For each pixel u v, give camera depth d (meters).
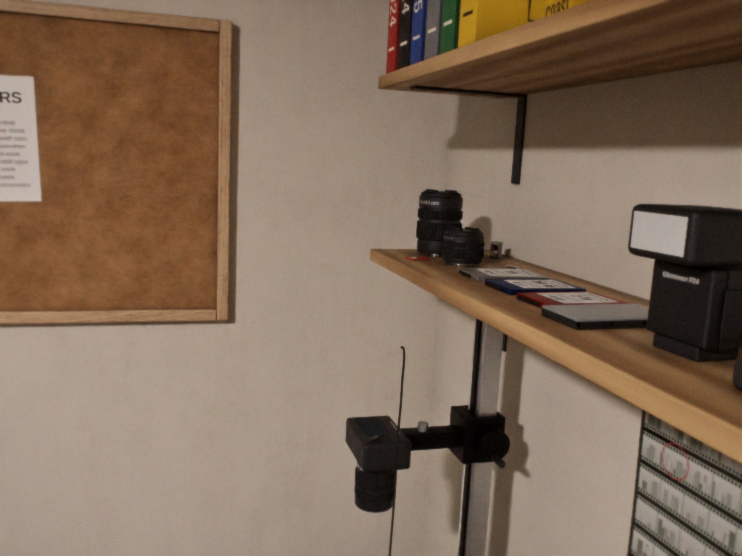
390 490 1.014
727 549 0.701
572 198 0.975
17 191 1.199
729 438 0.415
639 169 0.835
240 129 1.299
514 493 1.140
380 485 0.998
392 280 1.434
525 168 1.105
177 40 1.229
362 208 1.390
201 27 1.229
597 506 0.918
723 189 0.708
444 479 1.433
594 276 0.924
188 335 1.339
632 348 0.585
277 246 1.356
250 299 1.360
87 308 1.265
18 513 1.309
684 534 0.760
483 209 1.254
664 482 0.790
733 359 0.566
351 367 1.443
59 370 1.285
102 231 1.250
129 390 1.326
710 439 0.430
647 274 0.821
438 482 1.465
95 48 1.195
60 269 1.241
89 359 1.296
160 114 1.242
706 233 0.517
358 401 1.460
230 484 1.415
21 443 1.289
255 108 1.300
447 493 1.417
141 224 1.266
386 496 1.007
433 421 1.493
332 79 1.330
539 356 1.063
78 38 1.186
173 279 1.298
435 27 0.890
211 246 1.307
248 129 1.303
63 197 1.222
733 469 0.693
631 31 0.571
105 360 1.305
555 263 1.018
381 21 1.336
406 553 1.556
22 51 1.166
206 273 1.313
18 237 1.214
